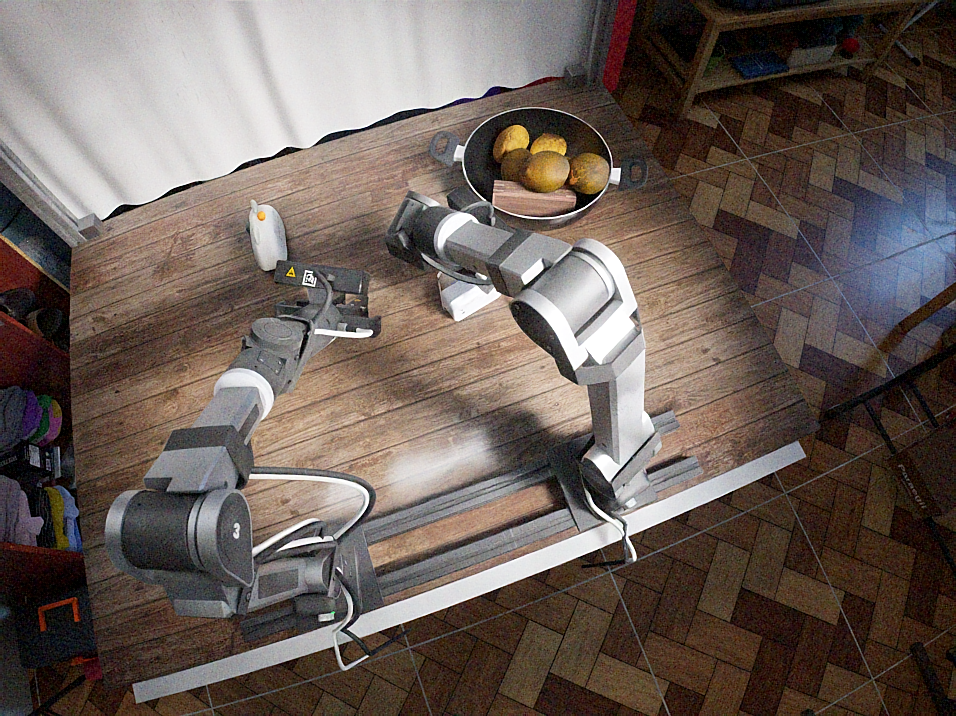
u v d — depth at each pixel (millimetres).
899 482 1394
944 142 2098
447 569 748
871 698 1275
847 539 1453
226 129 1002
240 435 449
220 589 382
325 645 735
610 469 628
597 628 1380
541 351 912
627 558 748
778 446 842
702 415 865
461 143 1100
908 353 1686
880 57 2091
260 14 810
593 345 474
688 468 806
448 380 893
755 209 1921
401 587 738
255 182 1069
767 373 892
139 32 746
